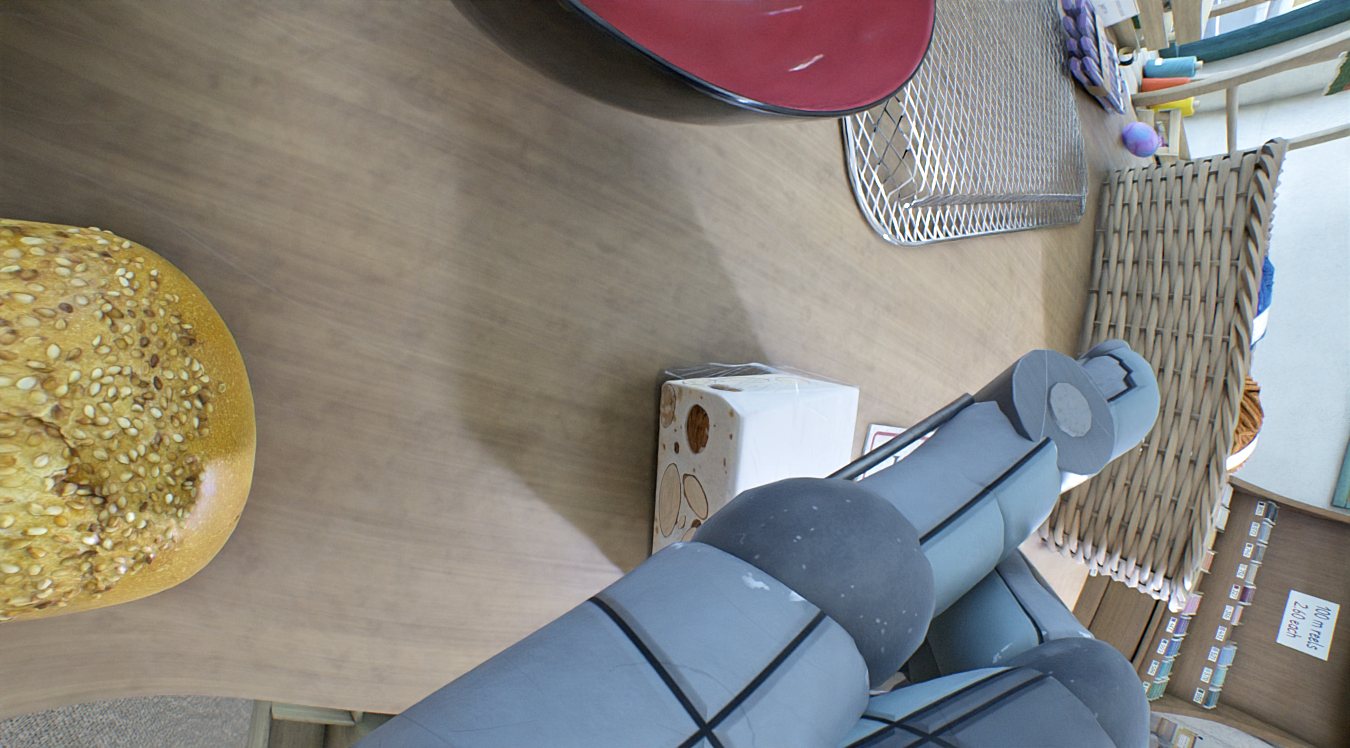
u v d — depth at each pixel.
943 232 0.239
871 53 0.122
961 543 0.060
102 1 0.079
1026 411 0.071
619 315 0.160
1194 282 0.298
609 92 0.093
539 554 0.158
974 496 0.063
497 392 0.144
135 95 0.083
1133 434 0.080
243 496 0.096
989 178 0.263
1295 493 1.337
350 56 0.107
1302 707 1.220
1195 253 0.301
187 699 0.670
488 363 0.142
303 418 0.118
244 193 0.101
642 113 0.102
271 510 0.115
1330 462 1.304
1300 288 1.444
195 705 0.678
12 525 0.061
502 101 0.131
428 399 0.134
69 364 0.063
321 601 0.124
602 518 0.167
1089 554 0.342
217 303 0.102
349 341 0.122
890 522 0.058
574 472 0.160
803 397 0.160
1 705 0.087
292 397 0.116
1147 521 0.295
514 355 0.145
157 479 0.074
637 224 0.158
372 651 0.133
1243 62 1.593
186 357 0.079
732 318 0.182
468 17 0.085
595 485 0.164
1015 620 0.061
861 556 0.055
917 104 0.202
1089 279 0.372
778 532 0.057
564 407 0.155
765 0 0.133
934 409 0.258
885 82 0.113
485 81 0.127
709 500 0.157
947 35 0.232
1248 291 0.264
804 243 0.194
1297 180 1.514
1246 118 1.654
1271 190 0.267
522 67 0.131
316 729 0.471
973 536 0.061
